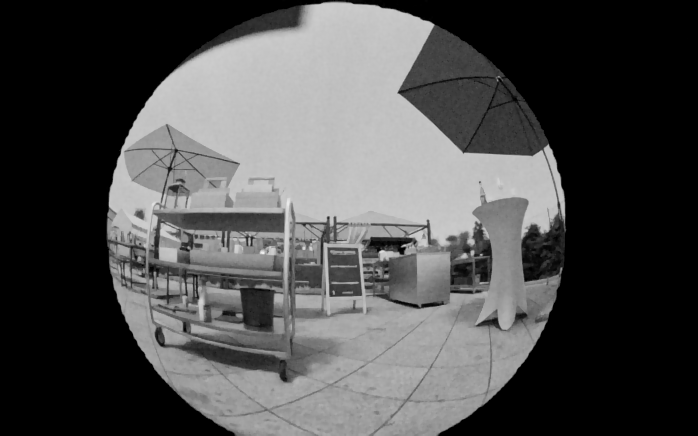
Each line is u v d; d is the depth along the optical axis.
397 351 1.322
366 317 2.724
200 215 1.022
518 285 1.283
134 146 1.621
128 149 1.535
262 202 1.097
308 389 0.795
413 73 1.335
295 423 0.472
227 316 1.174
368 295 5.866
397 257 3.946
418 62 1.173
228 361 0.974
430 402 0.551
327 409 0.608
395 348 1.394
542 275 2.612
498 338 1.018
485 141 2.181
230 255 1.043
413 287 3.209
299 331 1.967
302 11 0.068
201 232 8.532
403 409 0.551
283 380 0.840
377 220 6.958
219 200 1.062
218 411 0.388
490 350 0.883
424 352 1.212
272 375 0.913
